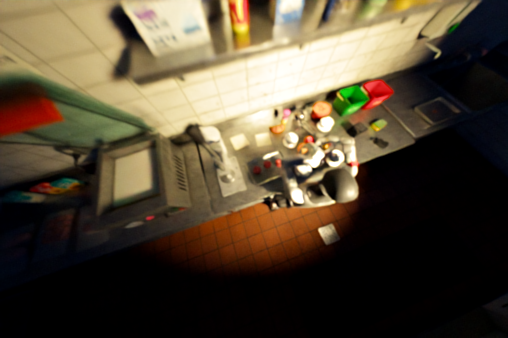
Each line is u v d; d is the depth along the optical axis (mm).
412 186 1706
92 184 922
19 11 353
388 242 1487
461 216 1558
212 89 731
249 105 928
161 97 679
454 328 1127
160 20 343
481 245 1448
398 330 1234
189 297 1383
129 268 1498
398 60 1019
